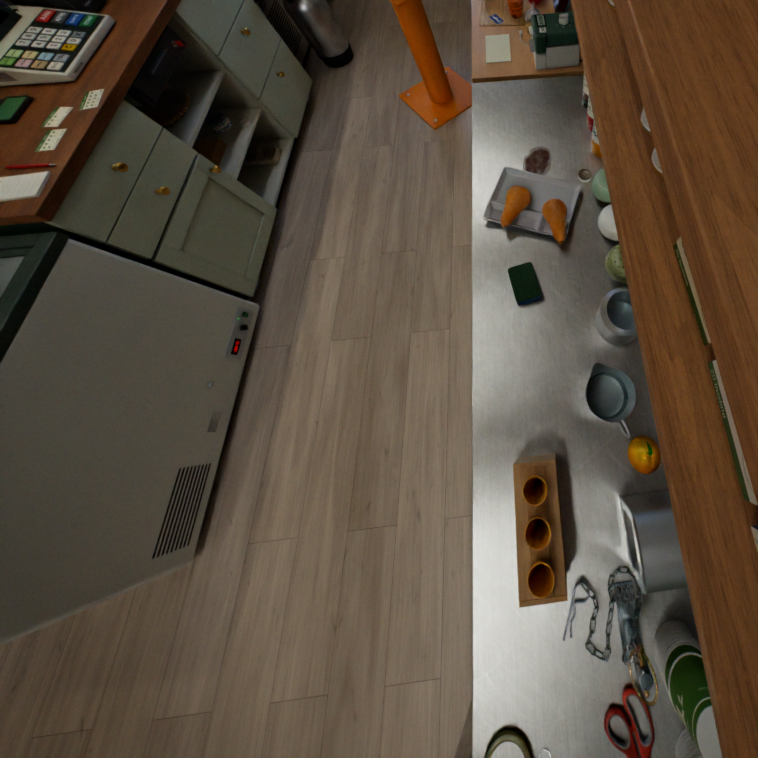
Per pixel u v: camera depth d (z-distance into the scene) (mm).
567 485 742
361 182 2154
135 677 1244
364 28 2791
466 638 1285
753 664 306
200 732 1187
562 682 618
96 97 1204
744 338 135
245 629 1296
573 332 880
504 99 1226
